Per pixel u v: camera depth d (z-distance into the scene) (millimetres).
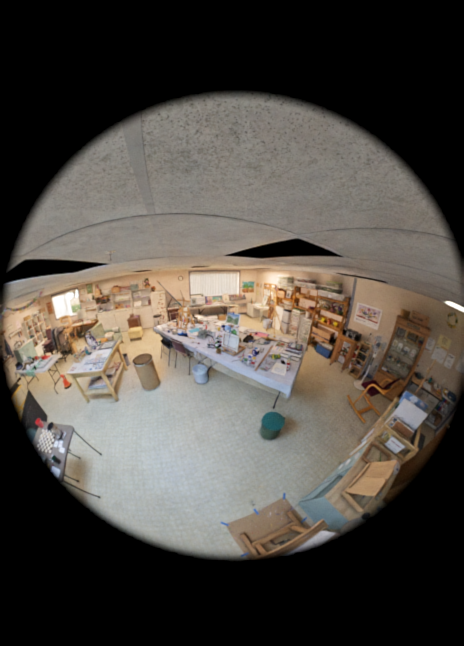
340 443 1330
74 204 103
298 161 115
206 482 1022
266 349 2705
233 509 705
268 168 149
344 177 114
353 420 1638
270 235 624
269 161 130
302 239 605
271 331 5375
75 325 3532
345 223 301
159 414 1919
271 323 5844
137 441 1358
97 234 313
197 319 3932
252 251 1207
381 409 1617
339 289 3274
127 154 67
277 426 1541
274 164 135
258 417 2020
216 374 3048
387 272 815
